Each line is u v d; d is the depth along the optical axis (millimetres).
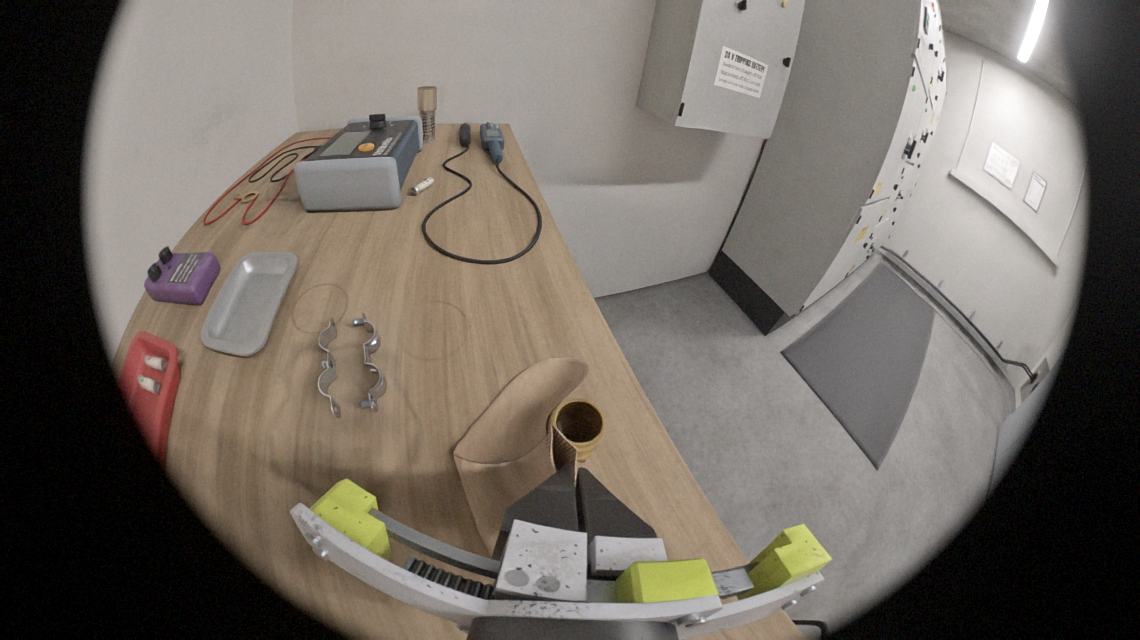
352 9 514
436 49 667
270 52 385
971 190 1178
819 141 1012
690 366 1105
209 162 236
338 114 631
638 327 1284
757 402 927
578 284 303
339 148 337
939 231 1559
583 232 1174
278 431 84
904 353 1020
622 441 161
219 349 90
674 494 123
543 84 829
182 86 133
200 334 91
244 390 90
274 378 117
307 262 234
